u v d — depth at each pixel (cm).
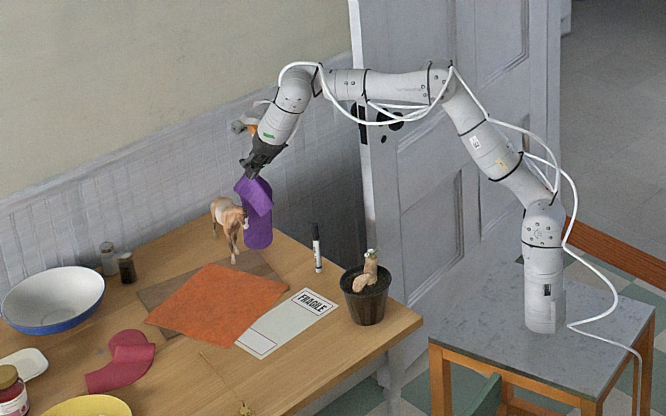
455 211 357.4
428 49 323.2
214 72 291.1
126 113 274.5
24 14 247.7
